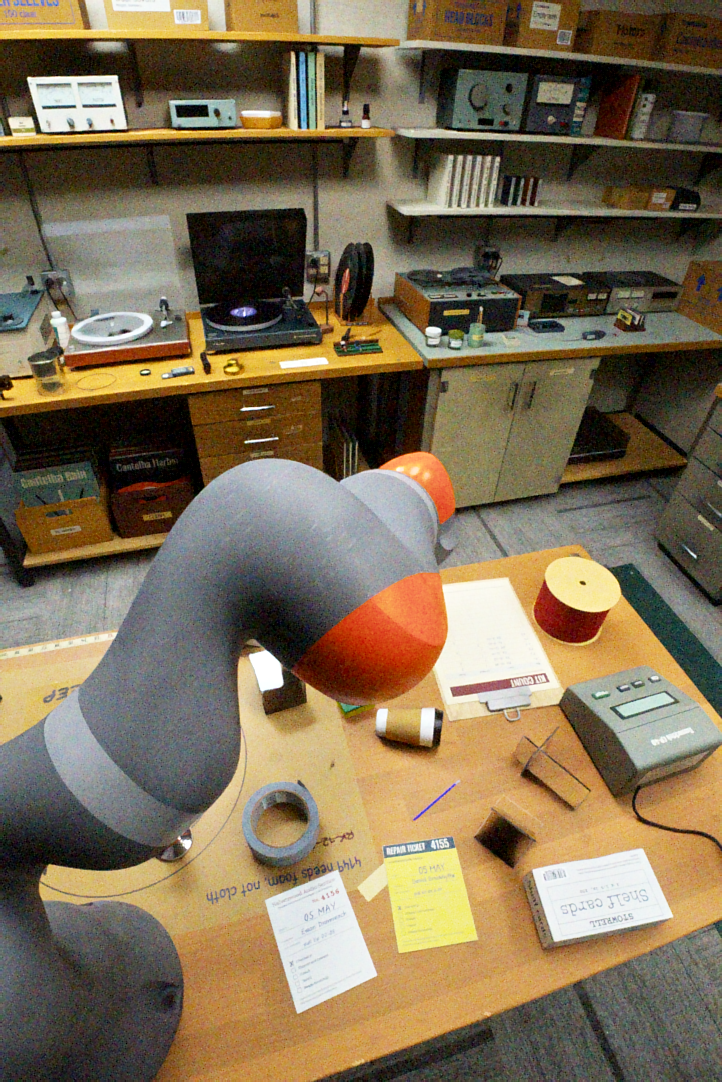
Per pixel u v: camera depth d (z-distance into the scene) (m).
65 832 0.331
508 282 2.411
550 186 2.318
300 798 0.779
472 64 1.930
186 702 0.357
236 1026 0.612
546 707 0.950
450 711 0.938
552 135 1.998
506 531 2.617
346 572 0.364
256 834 0.781
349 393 2.781
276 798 0.802
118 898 0.709
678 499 2.301
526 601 1.135
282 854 0.721
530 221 2.405
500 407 2.283
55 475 2.174
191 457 2.462
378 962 0.666
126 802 0.337
